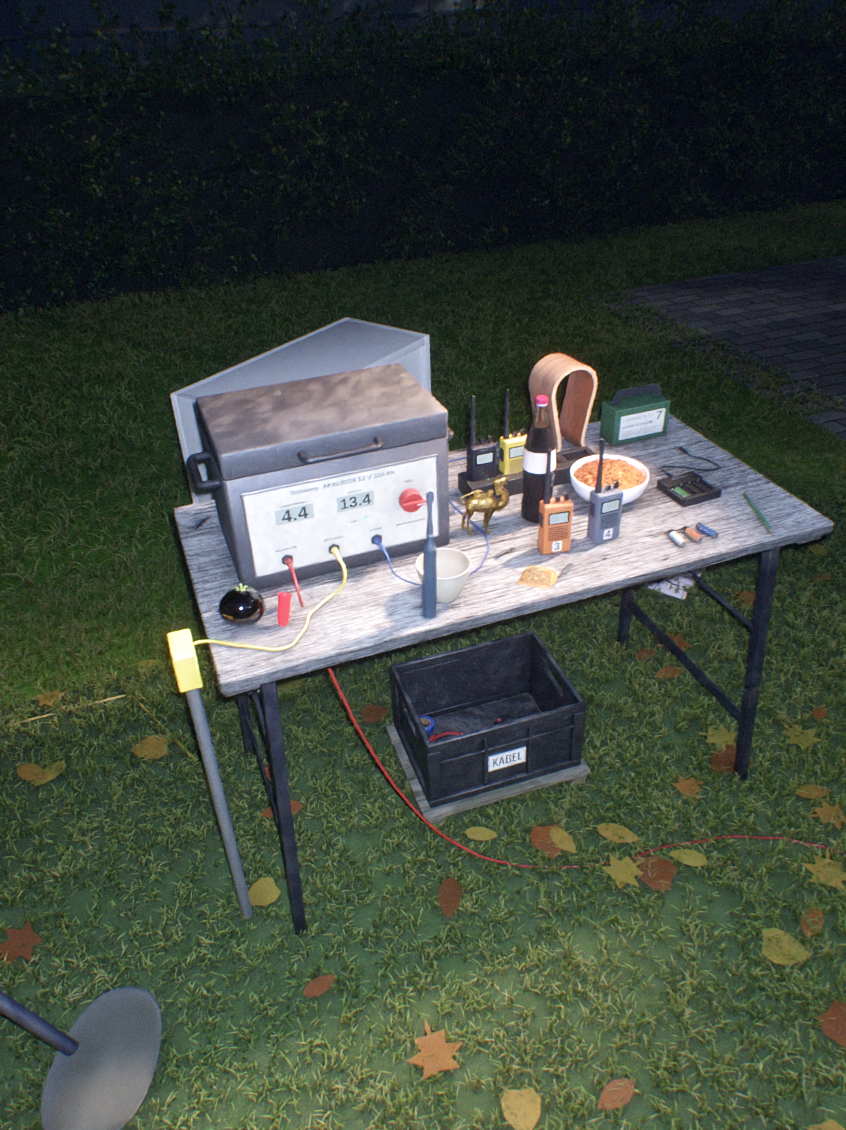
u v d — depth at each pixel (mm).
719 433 3786
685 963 1785
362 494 1595
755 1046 1630
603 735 2305
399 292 5603
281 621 1520
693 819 2060
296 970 1797
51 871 2007
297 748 2324
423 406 1595
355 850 2046
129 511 3366
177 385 4418
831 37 6476
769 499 1838
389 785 2206
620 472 1818
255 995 1745
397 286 5715
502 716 2301
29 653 2695
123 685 2560
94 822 2128
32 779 2238
